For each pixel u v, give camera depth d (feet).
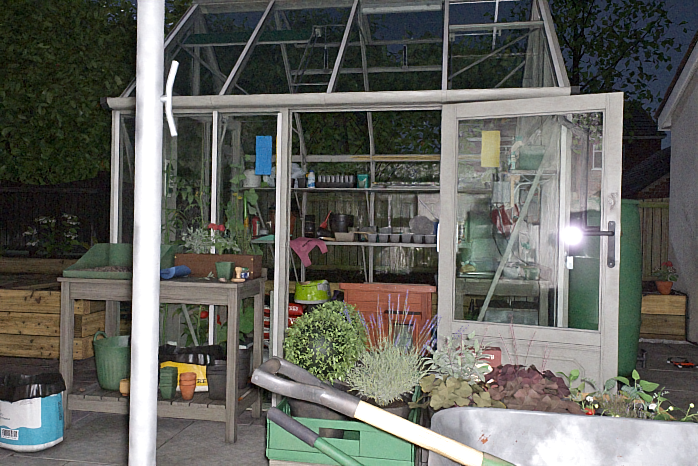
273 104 10.282
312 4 13.994
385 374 5.011
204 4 14.444
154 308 2.978
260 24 13.112
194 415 9.066
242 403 9.408
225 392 9.231
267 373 3.689
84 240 25.549
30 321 16.413
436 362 5.685
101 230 25.218
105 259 10.628
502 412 4.571
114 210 11.066
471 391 4.976
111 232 11.100
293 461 5.032
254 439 9.123
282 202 10.488
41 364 15.209
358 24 13.559
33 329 16.395
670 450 4.287
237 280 9.213
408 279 22.030
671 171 20.216
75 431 9.363
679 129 19.616
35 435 8.398
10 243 26.194
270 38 13.087
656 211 21.387
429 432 3.683
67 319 9.431
